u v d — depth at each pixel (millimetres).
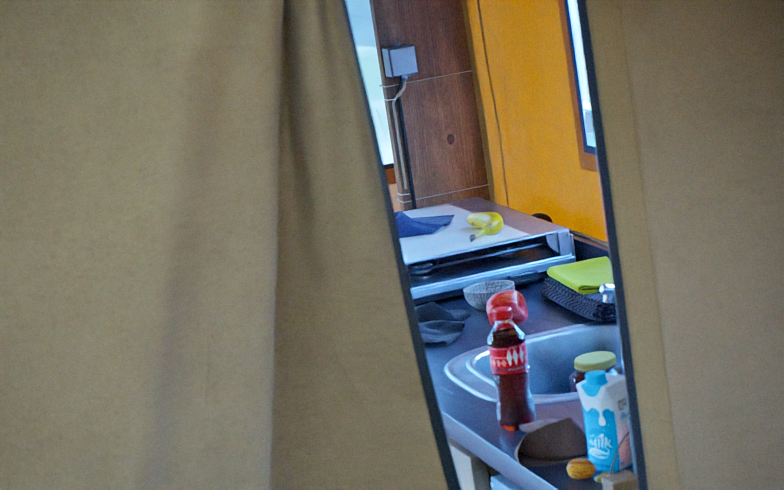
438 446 2449
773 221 2564
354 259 2466
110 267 2298
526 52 4726
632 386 2548
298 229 2485
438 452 2452
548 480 3034
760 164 2545
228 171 2340
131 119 2285
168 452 2388
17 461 2315
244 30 2310
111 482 2337
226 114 2323
